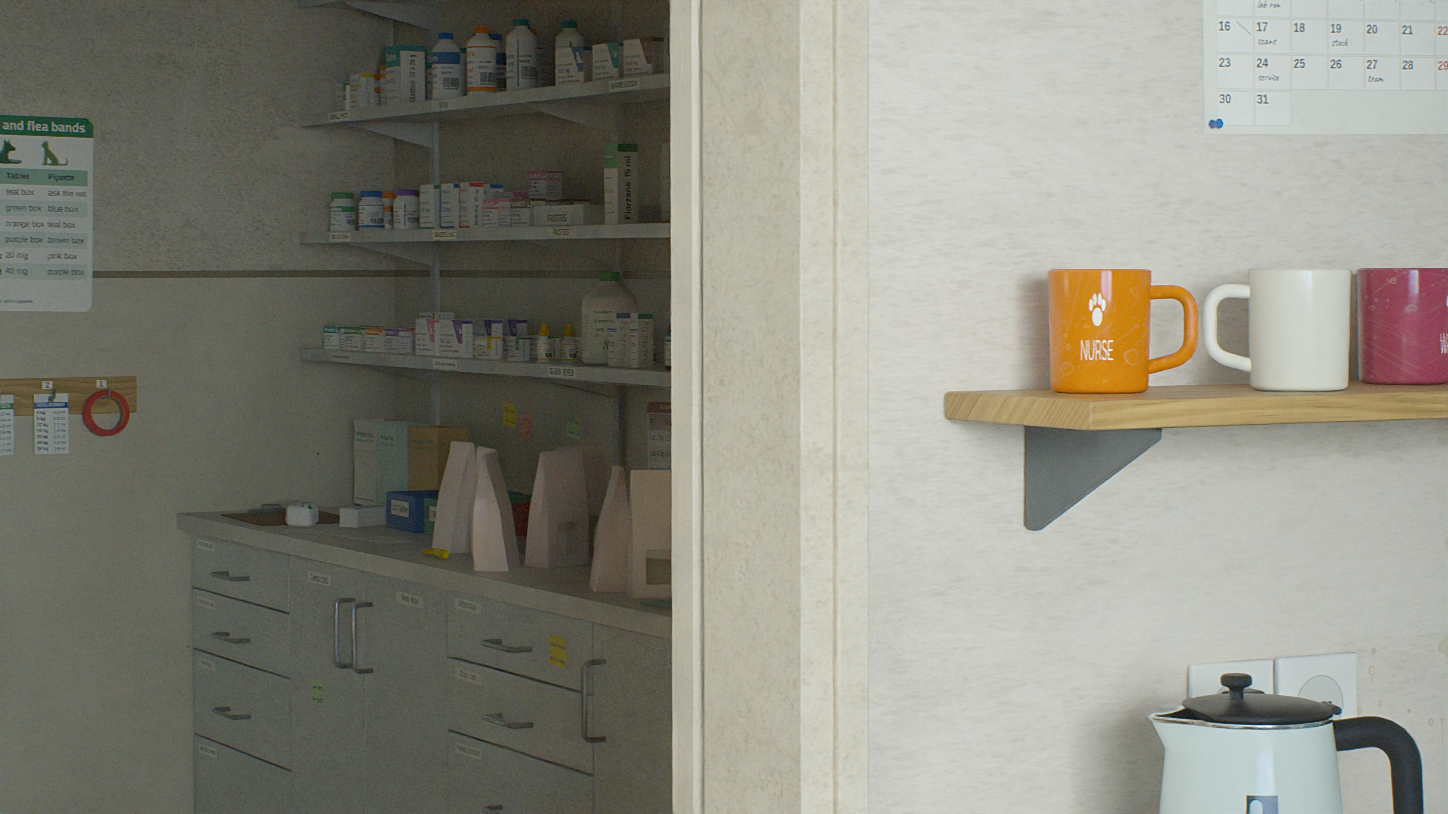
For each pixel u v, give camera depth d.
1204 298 2.589
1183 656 2.594
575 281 6.380
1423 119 2.692
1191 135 2.577
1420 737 2.719
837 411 2.413
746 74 2.467
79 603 6.877
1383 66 2.669
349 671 6.170
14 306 6.782
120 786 6.938
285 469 7.094
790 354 2.417
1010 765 2.515
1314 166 2.639
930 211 2.459
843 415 2.414
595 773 5.223
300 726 6.412
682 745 2.582
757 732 2.477
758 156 2.453
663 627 4.935
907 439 2.457
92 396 6.817
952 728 2.487
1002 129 2.488
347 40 7.125
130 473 6.921
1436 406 2.453
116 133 6.876
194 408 6.985
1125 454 2.387
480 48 6.318
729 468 2.507
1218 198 2.592
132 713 6.945
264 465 7.069
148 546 6.947
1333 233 2.651
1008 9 2.486
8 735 6.813
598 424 6.304
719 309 2.515
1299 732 2.325
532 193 6.308
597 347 5.867
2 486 6.785
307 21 7.078
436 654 5.792
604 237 5.695
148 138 6.911
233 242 7.014
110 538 6.905
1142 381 2.415
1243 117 2.600
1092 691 2.551
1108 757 2.561
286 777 6.489
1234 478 2.612
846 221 2.408
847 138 2.406
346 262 7.145
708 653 2.545
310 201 7.098
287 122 7.064
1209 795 2.329
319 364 7.123
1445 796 2.735
